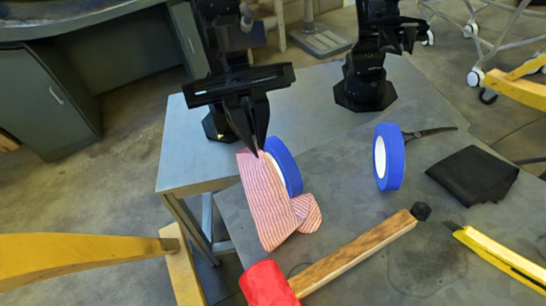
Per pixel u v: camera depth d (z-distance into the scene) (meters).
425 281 0.427
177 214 0.885
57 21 1.476
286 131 0.894
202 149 0.884
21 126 1.582
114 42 1.891
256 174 0.403
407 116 0.675
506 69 1.892
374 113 0.902
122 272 1.236
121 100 2.182
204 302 0.949
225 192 0.587
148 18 1.899
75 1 1.705
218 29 0.279
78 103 1.700
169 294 1.151
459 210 0.498
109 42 1.876
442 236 0.471
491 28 2.284
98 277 1.231
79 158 1.786
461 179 0.524
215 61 0.791
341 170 0.590
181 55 2.060
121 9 1.415
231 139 0.886
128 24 1.863
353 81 0.899
